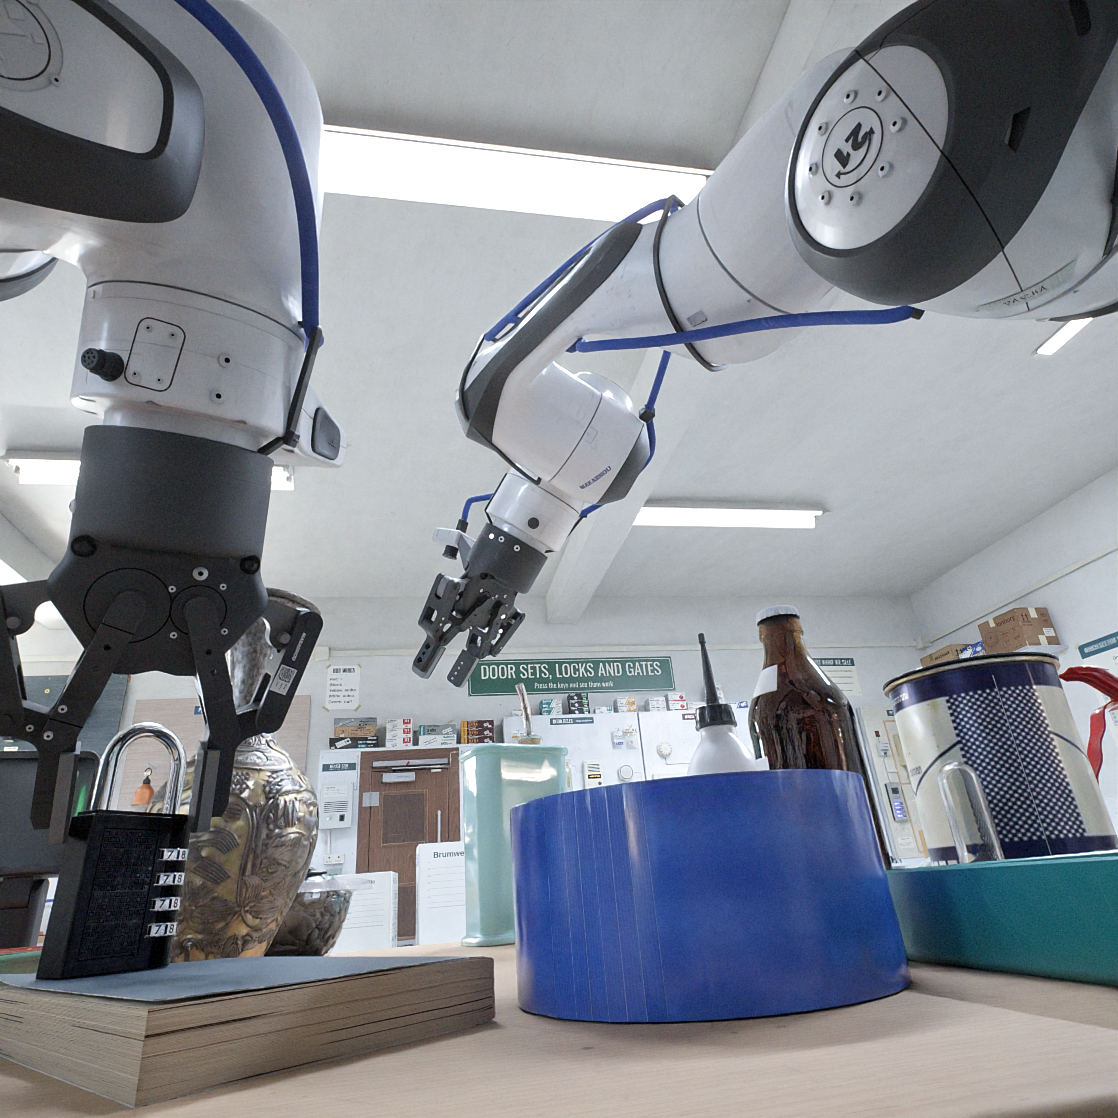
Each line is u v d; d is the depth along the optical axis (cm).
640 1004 21.1
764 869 22.1
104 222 25.8
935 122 24.2
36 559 398.0
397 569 462.0
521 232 233.2
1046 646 435.4
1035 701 45.2
